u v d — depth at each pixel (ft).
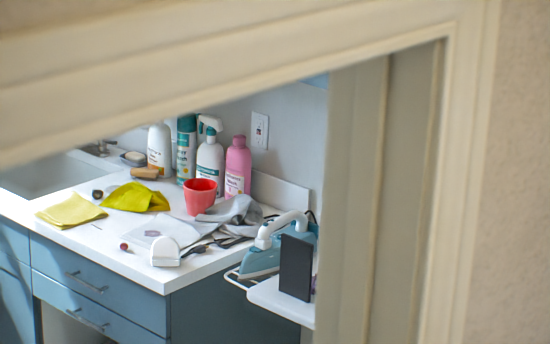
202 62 2.536
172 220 10.877
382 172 3.639
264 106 11.238
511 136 3.928
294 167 11.182
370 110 3.558
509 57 3.755
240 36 2.602
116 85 2.352
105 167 12.509
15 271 11.526
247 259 10.051
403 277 3.695
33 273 11.295
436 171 3.519
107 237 10.601
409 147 3.538
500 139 3.868
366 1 2.951
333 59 2.930
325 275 3.933
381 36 3.065
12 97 2.139
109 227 10.816
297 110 10.954
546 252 4.468
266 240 10.131
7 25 2.139
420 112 3.473
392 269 3.719
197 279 10.115
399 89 3.504
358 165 3.652
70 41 2.203
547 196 4.319
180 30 2.434
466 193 3.678
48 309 11.571
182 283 9.969
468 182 3.664
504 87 3.785
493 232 4.031
